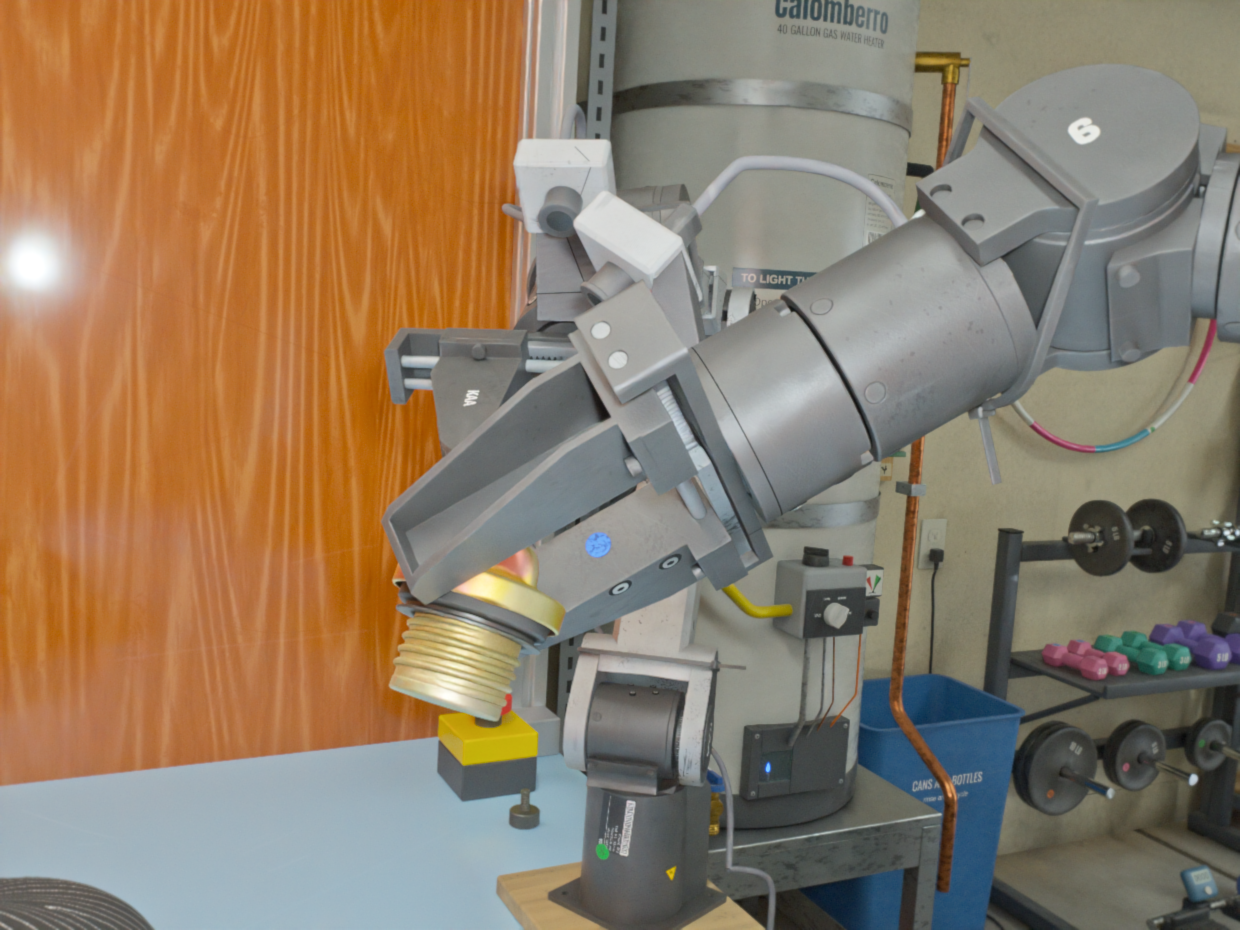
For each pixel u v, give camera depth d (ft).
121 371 3.189
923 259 1.082
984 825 8.192
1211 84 9.501
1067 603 9.624
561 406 1.052
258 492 3.395
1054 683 9.687
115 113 3.096
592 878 2.568
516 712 3.669
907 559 6.701
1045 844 9.905
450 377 1.524
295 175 3.319
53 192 3.057
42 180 3.042
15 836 2.914
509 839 3.051
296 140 3.307
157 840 2.935
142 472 3.248
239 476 3.365
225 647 3.414
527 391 1.013
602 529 1.258
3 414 3.077
